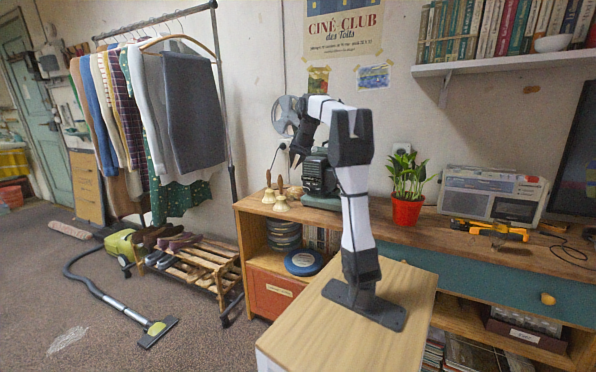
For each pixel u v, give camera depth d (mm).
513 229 775
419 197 864
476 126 924
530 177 783
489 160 937
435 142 1002
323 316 558
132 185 1381
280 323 543
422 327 523
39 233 2415
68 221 2665
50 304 1507
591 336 661
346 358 464
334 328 527
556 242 748
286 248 1284
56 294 1590
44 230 2474
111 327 1333
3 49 2581
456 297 963
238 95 1380
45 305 1501
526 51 710
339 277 683
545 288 664
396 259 840
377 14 961
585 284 622
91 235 2265
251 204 1117
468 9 737
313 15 1071
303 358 466
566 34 610
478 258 707
